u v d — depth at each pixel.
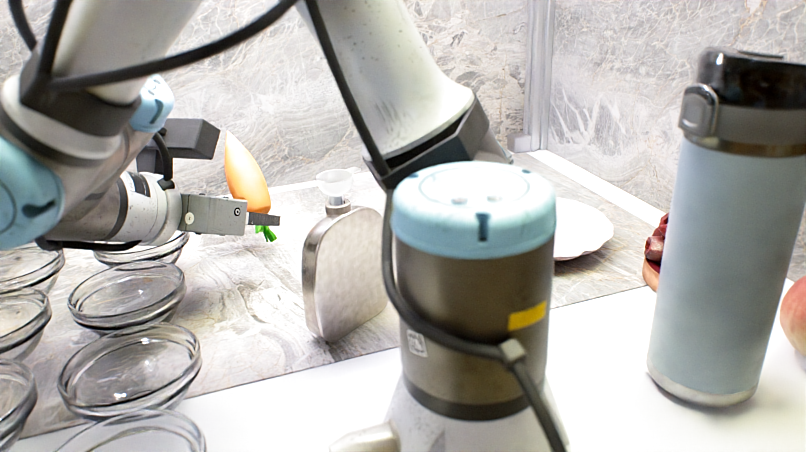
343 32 0.386
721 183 0.387
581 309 0.588
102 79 0.296
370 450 0.373
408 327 0.347
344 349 0.544
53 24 0.287
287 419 0.471
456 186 0.335
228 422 0.471
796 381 0.483
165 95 0.449
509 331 0.324
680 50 0.703
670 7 0.705
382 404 0.481
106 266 0.709
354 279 0.552
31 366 0.543
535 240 0.309
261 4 0.815
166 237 0.560
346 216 0.522
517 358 0.314
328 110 0.901
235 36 0.300
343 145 0.930
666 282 0.448
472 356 0.320
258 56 0.840
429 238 0.308
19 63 0.752
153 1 0.299
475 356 0.319
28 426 0.475
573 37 0.892
